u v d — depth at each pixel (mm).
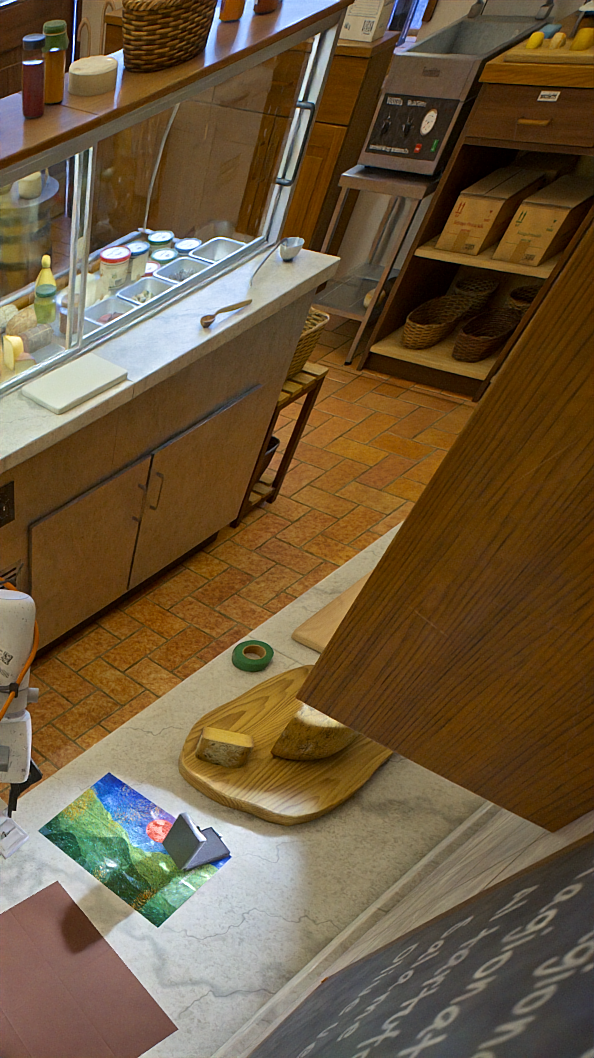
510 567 404
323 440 3252
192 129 3846
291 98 3461
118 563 2394
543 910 272
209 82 1712
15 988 868
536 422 363
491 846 646
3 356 2108
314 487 3058
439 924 406
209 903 925
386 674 499
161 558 2578
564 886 281
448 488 405
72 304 1849
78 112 1586
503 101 2783
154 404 2002
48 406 1781
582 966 196
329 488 3039
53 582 2202
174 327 1976
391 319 3425
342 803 1010
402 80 3008
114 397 1813
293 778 1007
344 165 3494
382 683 505
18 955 895
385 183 3143
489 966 258
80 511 2056
